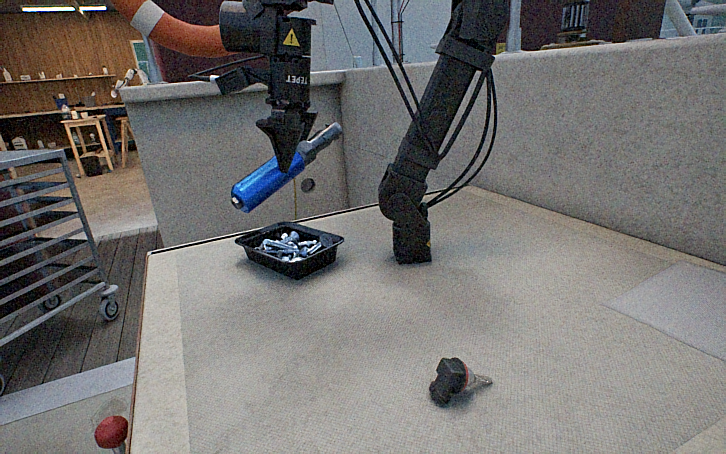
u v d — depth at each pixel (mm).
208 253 747
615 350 423
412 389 393
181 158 1537
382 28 491
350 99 1612
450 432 344
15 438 1485
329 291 582
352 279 611
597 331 453
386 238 748
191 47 1314
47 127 7830
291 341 479
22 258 1972
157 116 1461
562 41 791
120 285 2586
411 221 603
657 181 626
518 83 830
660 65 588
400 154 585
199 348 480
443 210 868
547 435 334
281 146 571
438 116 559
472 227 766
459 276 594
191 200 1598
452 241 713
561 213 803
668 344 425
